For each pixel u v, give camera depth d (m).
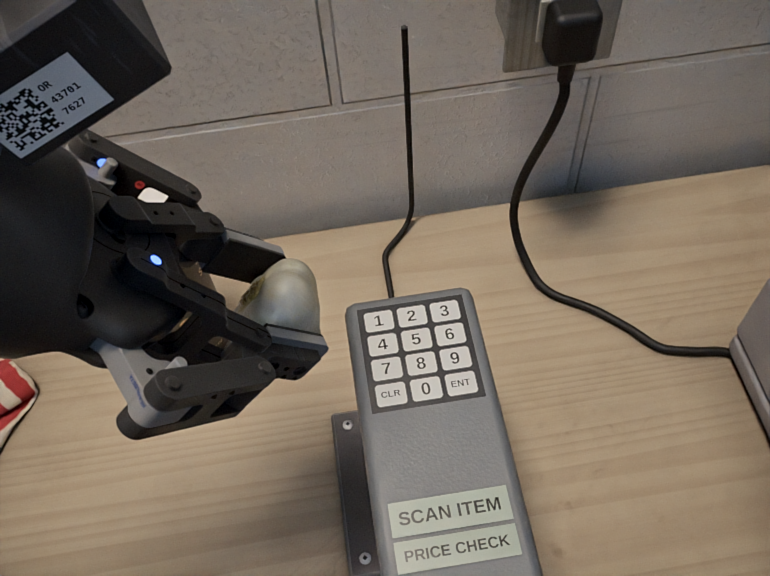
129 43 0.183
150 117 0.571
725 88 0.634
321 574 0.509
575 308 0.615
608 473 0.537
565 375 0.582
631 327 0.594
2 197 0.221
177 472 0.554
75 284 0.240
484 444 0.373
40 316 0.237
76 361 0.611
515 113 0.622
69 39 0.175
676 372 0.578
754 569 0.497
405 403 0.386
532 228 0.662
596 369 0.583
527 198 0.713
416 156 0.646
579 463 0.543
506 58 0.479
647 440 0.549
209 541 0.525
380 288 0.635
